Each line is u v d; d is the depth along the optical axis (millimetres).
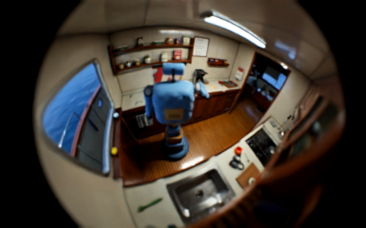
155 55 1285
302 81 727
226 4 194
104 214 165
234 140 2110
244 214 193
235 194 616
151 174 1402
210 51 1625
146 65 1217
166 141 1454
